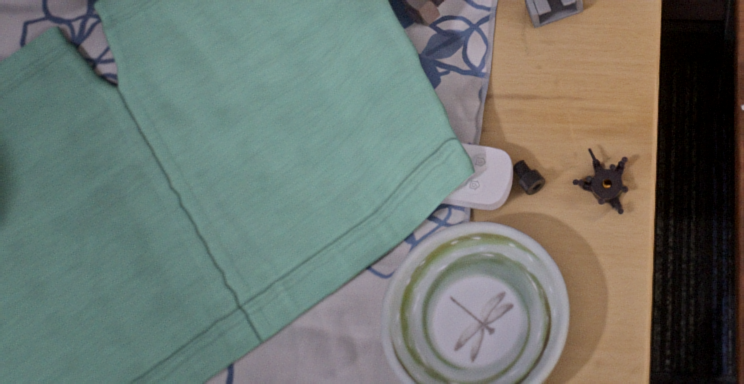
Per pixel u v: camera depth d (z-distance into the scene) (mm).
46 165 618
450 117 619
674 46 1489
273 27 654
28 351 565
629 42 643
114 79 649
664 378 1311
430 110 596
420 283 563
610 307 565
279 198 599
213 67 644
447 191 582
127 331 567
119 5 671
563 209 593
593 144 612
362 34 629
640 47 641
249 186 603
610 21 651
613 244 582
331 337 564
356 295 575
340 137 612
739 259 635
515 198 598
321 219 592
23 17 676
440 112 595
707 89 1501
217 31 657
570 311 565
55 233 597
